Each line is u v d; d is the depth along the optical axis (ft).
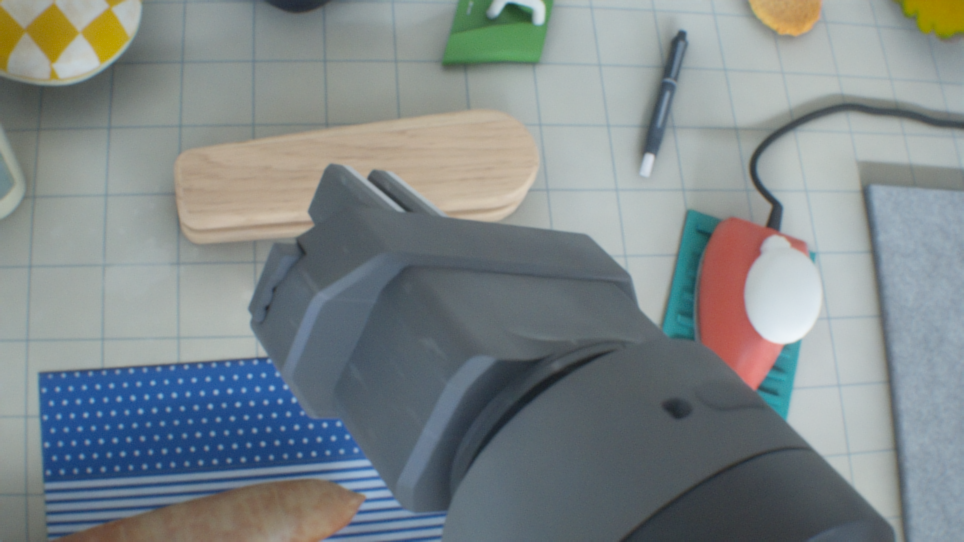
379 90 2.648
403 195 1.192
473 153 2.479
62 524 2.206
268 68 2.616
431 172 2.447
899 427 2.582
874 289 2.721
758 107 2.826
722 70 2.841
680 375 0.839
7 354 2.296
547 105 2.715
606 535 0.754
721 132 2.781
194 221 2.323
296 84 2.616
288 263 0.952
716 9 2.901
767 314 2.298
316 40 2.661
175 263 2.429
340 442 2.371
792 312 2.304
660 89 2.754
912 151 2.878
